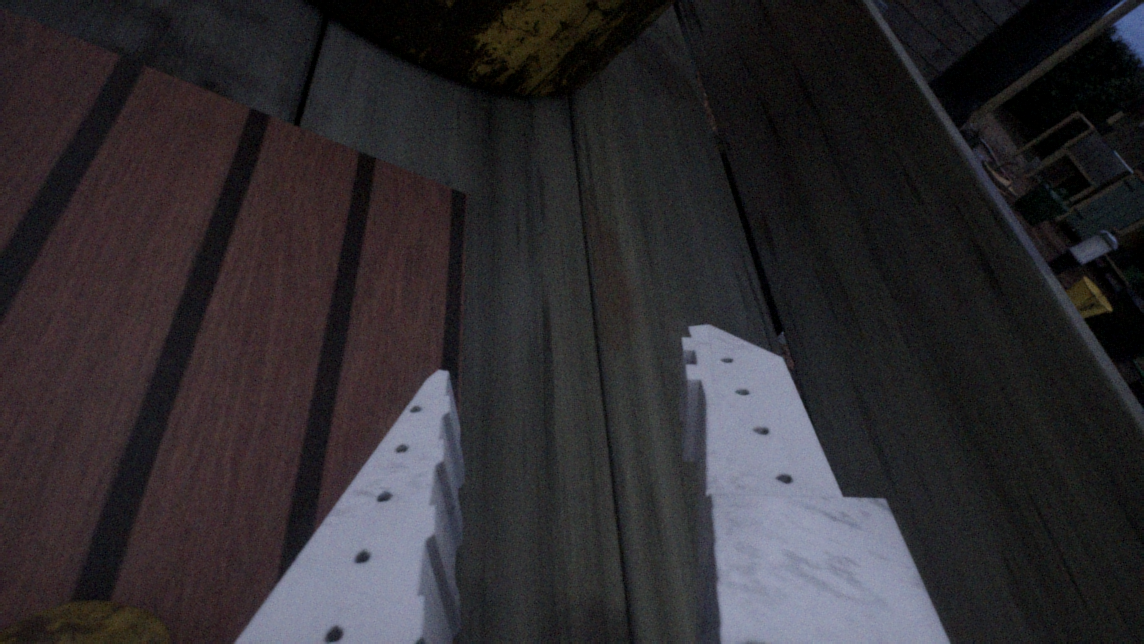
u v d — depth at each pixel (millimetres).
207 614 134
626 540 213
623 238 307
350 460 169
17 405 134
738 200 558
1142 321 4729
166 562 134
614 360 256
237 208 189
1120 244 6638
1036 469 228
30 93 171
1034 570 221
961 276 270
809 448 81
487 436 202
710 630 70
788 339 341
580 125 340
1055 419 227
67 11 194
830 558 55
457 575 172
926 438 264
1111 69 10395
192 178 186
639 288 293
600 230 299
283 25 247
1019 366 242
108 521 132
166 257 169
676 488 238
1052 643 211
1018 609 221
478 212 256
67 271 153
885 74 333
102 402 143
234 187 192
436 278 220
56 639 99
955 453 253
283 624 64
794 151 375
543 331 241
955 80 448
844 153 342
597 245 291
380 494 81
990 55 431
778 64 409
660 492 232
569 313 255
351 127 239
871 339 299
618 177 335
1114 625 199
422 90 276
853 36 359
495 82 296
